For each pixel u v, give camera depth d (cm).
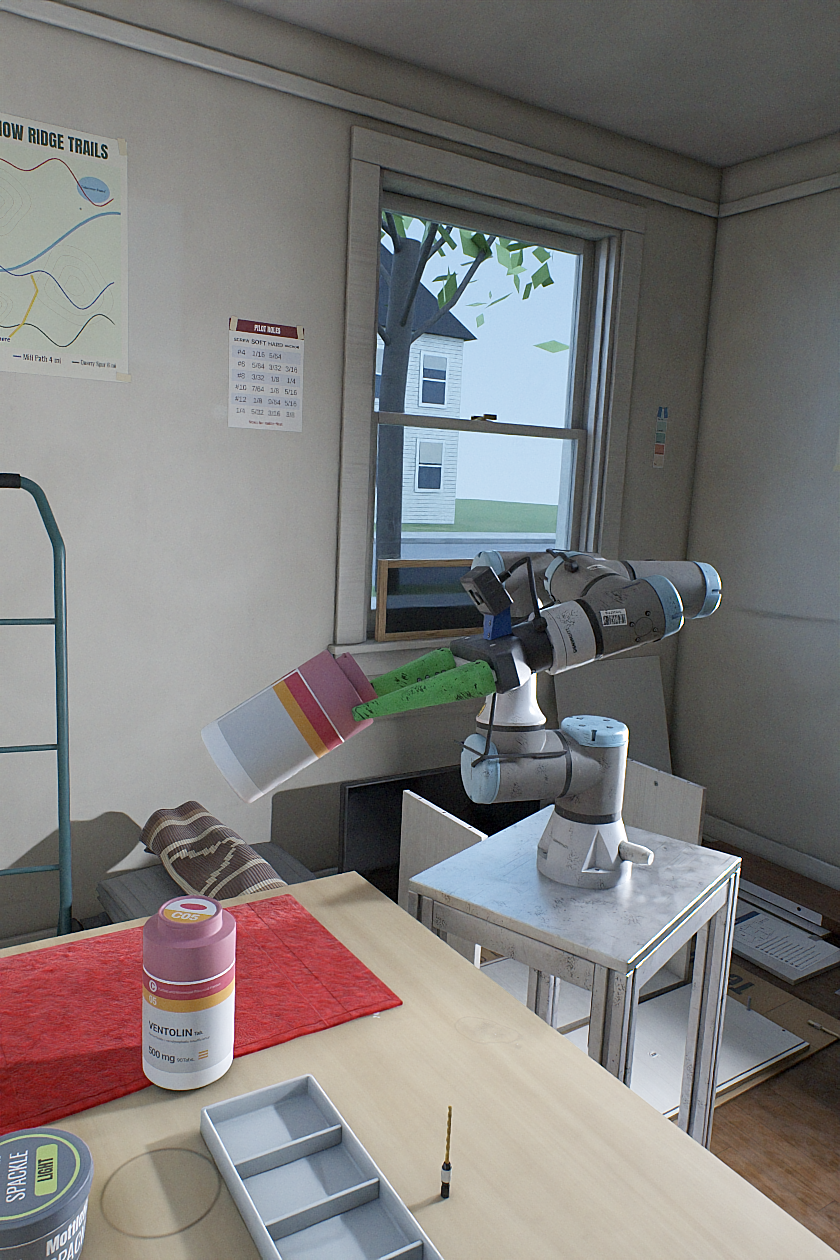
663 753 343.2
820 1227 163.9
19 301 210.4
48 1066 81.7
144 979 79.2
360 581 269.4
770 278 311.0
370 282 255.6
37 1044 84.7
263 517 251.5
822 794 303.9
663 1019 221.9
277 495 252.7
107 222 217.8
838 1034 221.8
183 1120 76.2
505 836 134.6
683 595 97.0
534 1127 77.3
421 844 214.4
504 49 242.6
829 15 217.8
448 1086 82.0
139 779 244.3
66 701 198.0
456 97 263.0
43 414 217.0
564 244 305.2
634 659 340.0
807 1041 218.3
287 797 269.8
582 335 315.6
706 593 97.8
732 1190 71.4
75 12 205.4
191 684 247.9
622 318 308.2
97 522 227.7
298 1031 88.4
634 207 303.0
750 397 320.0
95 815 239.4
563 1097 81.3
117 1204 67.3
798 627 308.4
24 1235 57.5
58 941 103.7
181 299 230.1
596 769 117.7
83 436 222.7
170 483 236.1
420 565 280.7
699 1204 69.8
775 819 319.7
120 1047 84.8
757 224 314.2
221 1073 80.8
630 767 252.7
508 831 136.6
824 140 292.1
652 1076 200.2
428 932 109.7
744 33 228.2
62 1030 86.9
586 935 106.1
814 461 300.5
